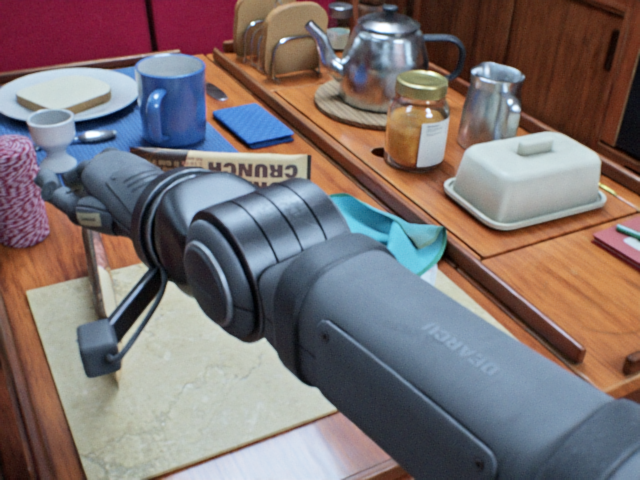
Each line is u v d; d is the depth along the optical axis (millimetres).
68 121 784
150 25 1954
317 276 271
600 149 2223
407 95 810
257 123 926
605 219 784
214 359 563
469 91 892
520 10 2424
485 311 631
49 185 463
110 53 1884
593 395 212
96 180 432
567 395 211
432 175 850
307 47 1088
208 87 1046
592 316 635
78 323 590
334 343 258
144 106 841
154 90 812
